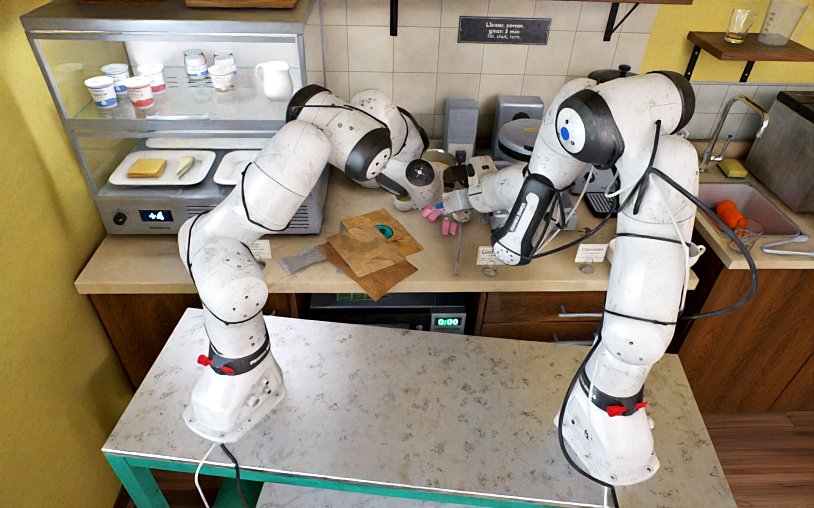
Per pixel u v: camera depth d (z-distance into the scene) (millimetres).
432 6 1638
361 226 1593
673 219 740
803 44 1771
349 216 1643
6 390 1214
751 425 2108
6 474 1214
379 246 1517
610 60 1771
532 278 1440
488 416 1098
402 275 1427
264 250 1410
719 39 1658
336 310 1558
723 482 997
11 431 1230
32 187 1305
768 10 1696
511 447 1043
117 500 1711
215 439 1026
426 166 1273
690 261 1444
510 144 1540
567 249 1548
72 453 1471
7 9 1221
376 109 1004
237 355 1016
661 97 753
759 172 1861
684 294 831
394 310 1566
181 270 1416
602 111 729
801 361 1846
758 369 1863
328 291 1419
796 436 2075
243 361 1023
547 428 1080
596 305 1545
